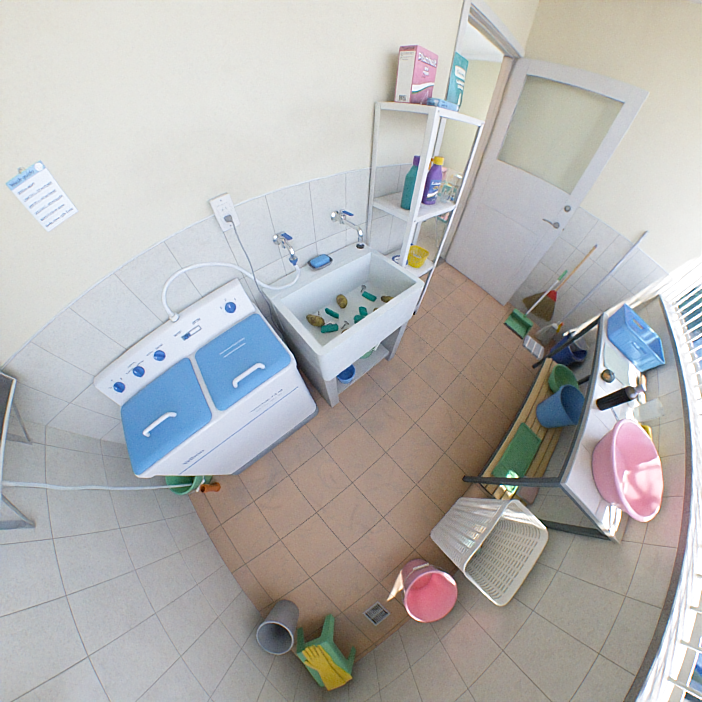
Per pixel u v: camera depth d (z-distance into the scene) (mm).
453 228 2028
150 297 586
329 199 830
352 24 298
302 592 835
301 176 671
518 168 1134
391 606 792
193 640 374
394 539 1013
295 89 411
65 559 247
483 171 1372
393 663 503
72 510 374
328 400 1333
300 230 859
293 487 1172
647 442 403
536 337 1780
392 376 1577
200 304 710
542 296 1538
